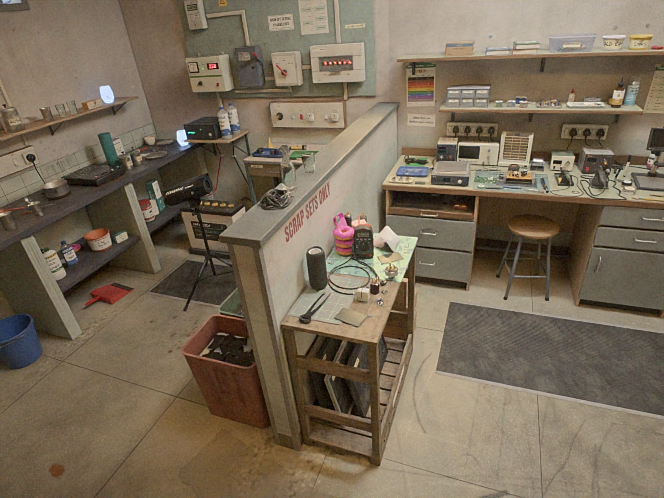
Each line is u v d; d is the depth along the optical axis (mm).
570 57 2453
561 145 2714
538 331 2452
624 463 1725
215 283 3193
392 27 2721
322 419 1988
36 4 2737
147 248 3274
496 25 2507
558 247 3066
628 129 2529
